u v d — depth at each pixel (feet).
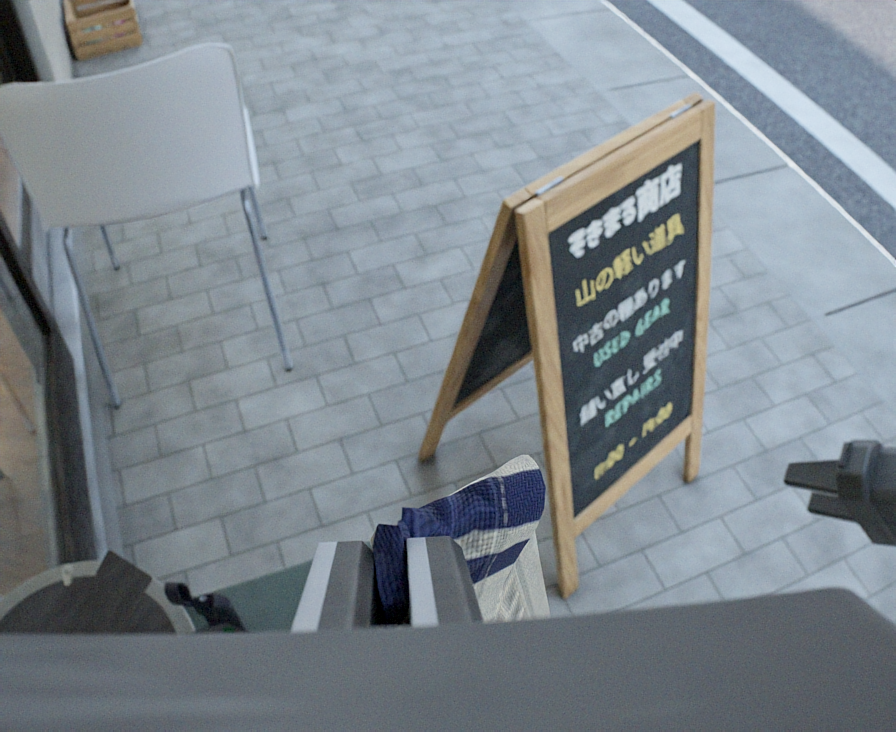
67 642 0.208
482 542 0.461
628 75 9.383
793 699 0.174
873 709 0.167
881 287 7.023
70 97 4.242
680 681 0.186
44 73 7.855
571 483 4.535
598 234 3.759
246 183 5.349
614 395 4.457
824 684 0.179
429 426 5.305
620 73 9.410
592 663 0.196
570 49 9.784
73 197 4.928
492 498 0.468
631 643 0.205
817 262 7.227
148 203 5.095
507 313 4.531
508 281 4.123
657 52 9.798
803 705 0.171
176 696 0.184
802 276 7.096
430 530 0.434
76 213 5.042
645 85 9.237
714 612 0.219
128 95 4.354
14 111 4.318
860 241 7.445
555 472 4.328
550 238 3.534
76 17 10.411
